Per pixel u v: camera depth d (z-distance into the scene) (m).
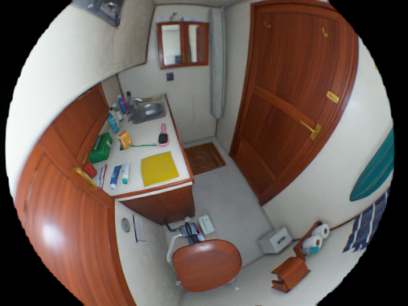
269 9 0.297
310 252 0.240
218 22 0.692
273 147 0.863
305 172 0.572
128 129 0.763
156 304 0.144
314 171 0.498
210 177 1.446
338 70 0.183
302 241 0.351
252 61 0.757
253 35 0.585
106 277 0.098
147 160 0.555
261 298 0.154
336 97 0.261
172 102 1.347
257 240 0.864
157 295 0.210
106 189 0.425
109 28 0.186
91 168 0.438
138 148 0.622
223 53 0.971
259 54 0.659
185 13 0.625
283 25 0.322
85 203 0.200
